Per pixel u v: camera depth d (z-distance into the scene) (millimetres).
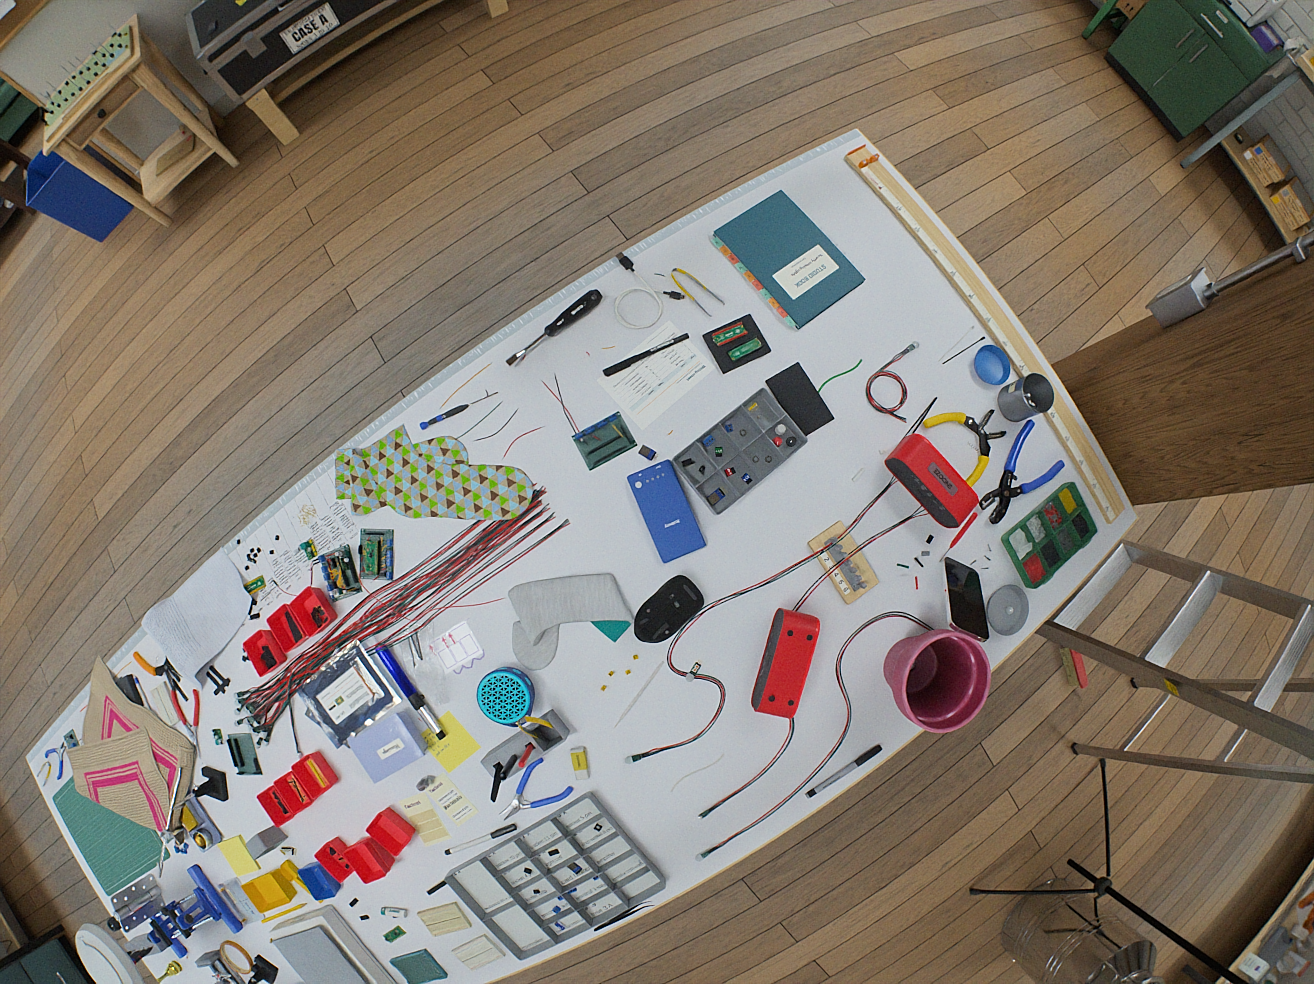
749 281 850
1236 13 1057
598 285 848
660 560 802
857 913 1417
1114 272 1662
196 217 1688
